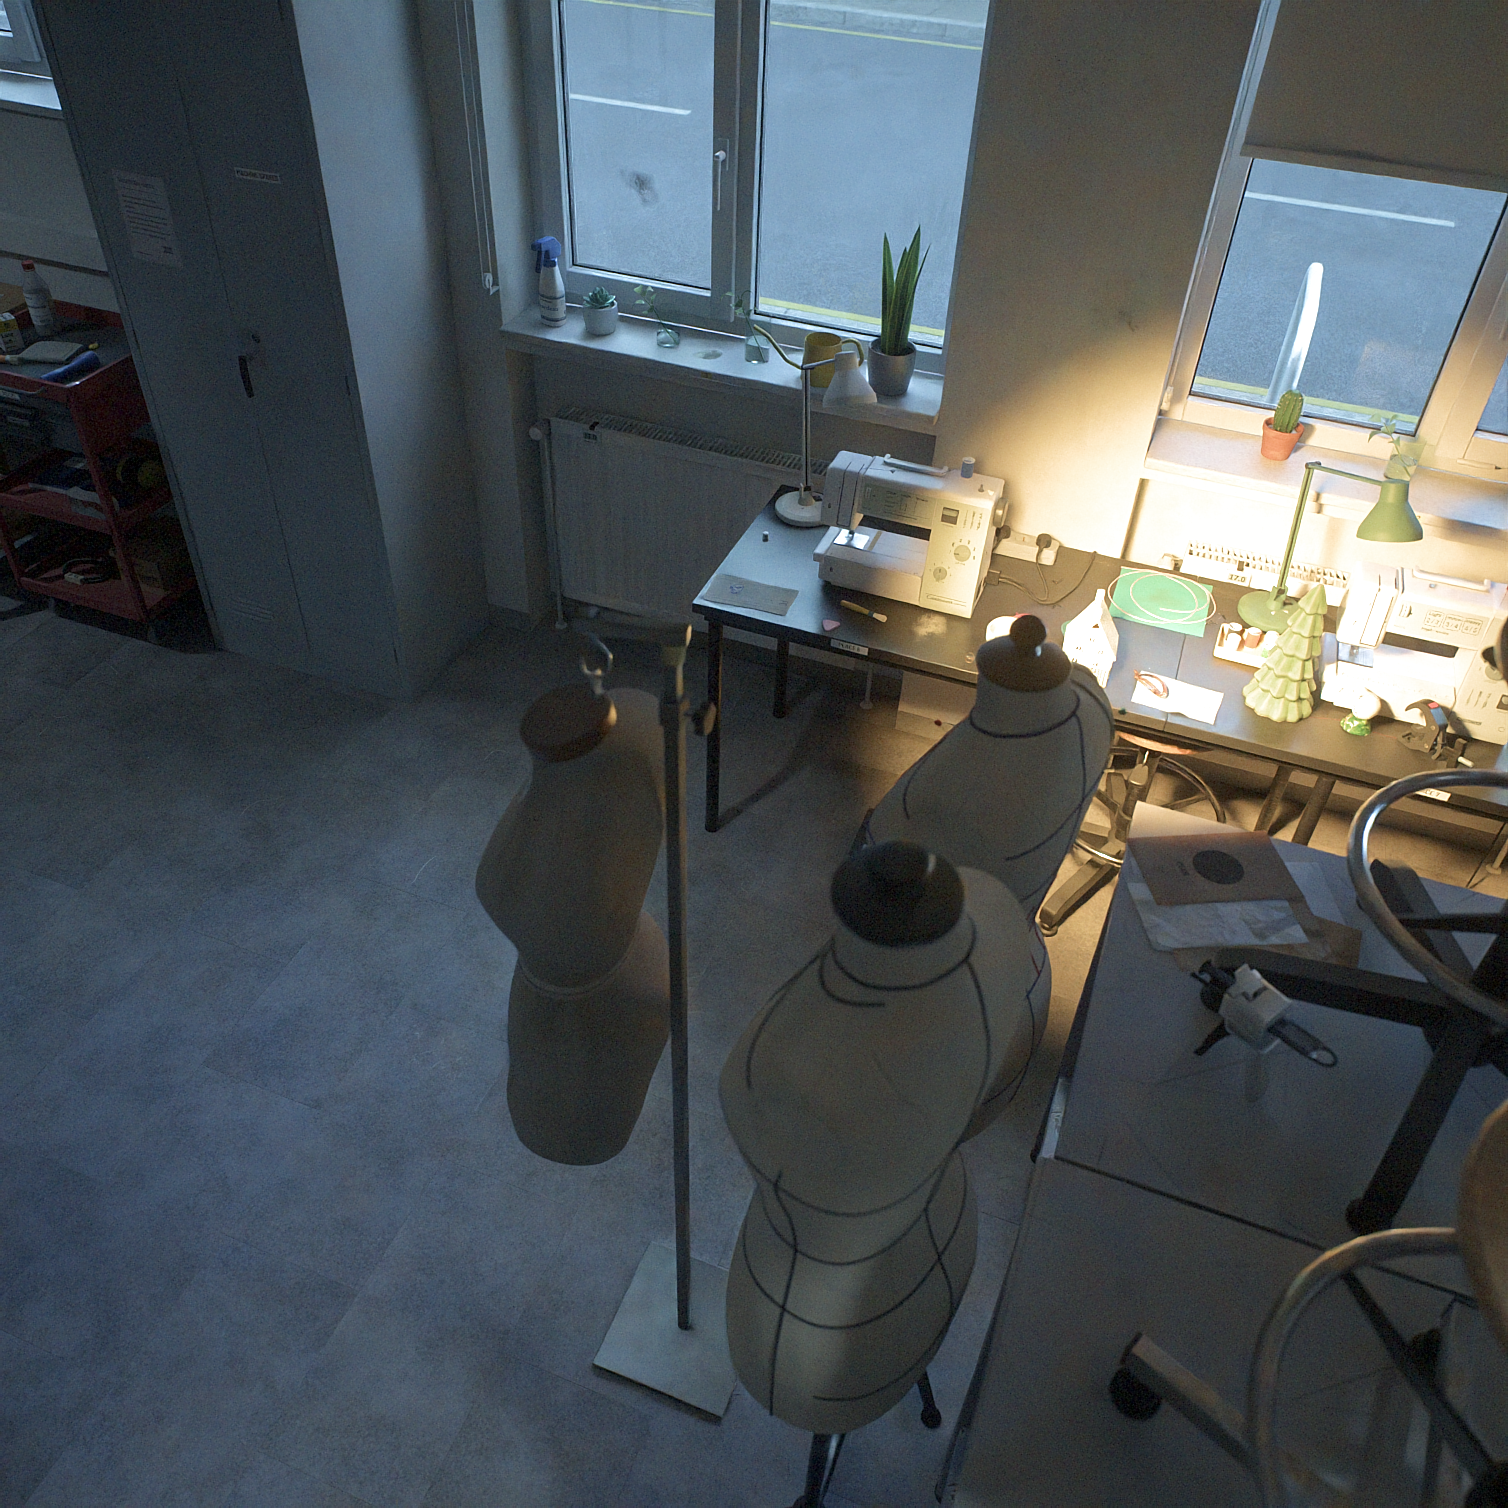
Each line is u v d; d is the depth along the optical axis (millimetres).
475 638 4067
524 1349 2389
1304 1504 1227
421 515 3586
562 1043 1654
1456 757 2562
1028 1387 1391
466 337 3526
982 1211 2633
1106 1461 1336
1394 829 3545
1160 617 2975
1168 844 2034
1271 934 1892
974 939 1148
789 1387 1460
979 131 2740
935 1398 2348
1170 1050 1735
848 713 3848
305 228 2946
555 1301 2460
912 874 1094
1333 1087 1699
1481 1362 1428
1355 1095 1690
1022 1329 1439
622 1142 1813
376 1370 2351
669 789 1501
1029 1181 2688
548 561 4091
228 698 3801
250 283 3096
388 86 2981
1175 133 2609
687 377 3352
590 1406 2317
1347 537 3120
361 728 3718
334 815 3443
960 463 3218
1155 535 3296
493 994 3009
